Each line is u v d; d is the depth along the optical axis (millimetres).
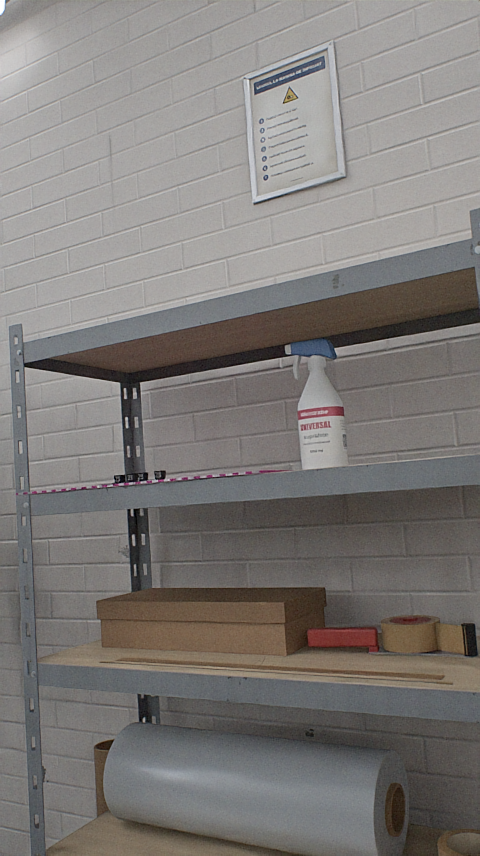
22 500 1492
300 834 1299
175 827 1459
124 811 1505
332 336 1593
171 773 1449
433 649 1285
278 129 1741
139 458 1844
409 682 1108
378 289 1253
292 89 1727
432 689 1066
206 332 1480
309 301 1193
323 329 1529
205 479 1278
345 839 1256
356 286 1154
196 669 1296
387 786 1304
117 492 1374
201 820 1405
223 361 1729
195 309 1304
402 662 1238
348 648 1379
